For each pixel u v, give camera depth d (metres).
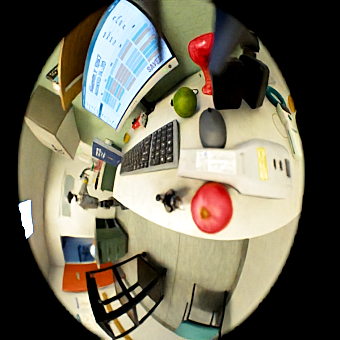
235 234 0.054
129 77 0.162
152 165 0.197
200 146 0.134
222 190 0.056
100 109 0.253
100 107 0.242
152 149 0.208
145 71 0.152
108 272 0.895
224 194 0.052
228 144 0.093
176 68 0.207
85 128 0.500
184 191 0.136
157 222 0.158
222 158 0.069
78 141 0.598
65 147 0.305
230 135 0.092
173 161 0.157
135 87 0.202
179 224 0.123
